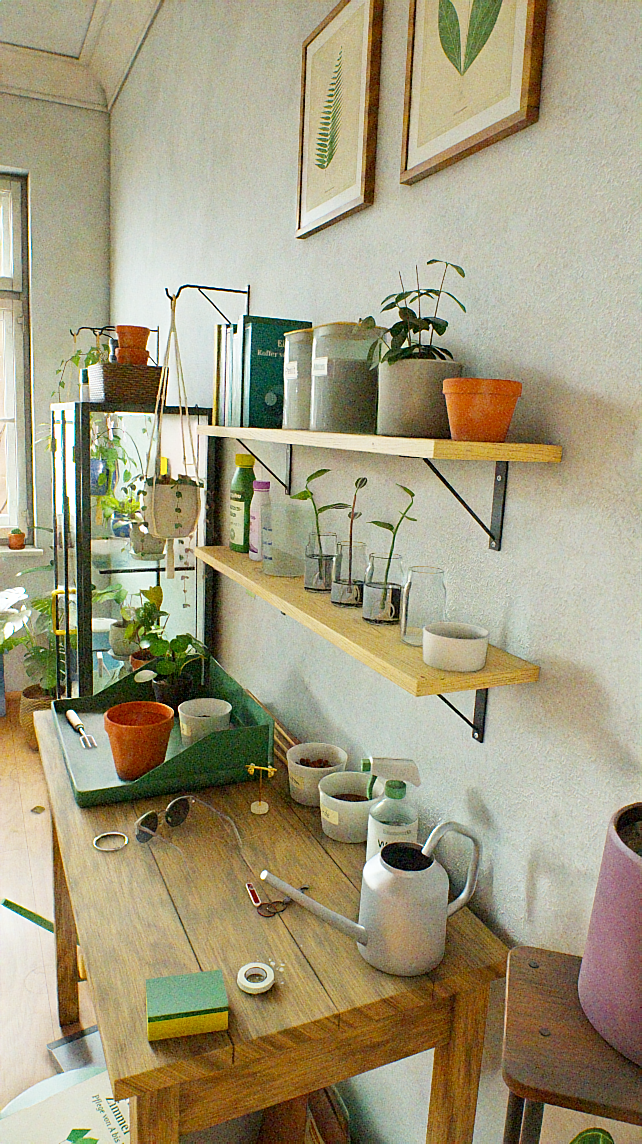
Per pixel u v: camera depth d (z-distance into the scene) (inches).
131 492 82.89
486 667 39.91
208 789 58.74
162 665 69.95
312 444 47.56
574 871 38.68
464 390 36.43
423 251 49.29
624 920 25.16
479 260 43.95
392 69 51.84
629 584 34.76
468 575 46.21
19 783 127.59
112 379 85.48
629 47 33.30
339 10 56.93
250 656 83.95
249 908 44.43
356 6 54.76
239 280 82.64
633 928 24.83
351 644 43.64
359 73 54.75
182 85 101.14
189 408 87.02
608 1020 25.70
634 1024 24.86
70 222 152.20
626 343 34.33
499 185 42.00
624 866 25.25
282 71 69.56
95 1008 36.90
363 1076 62.01
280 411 62.74
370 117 53.66
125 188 139.10
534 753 41.23
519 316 40.97
